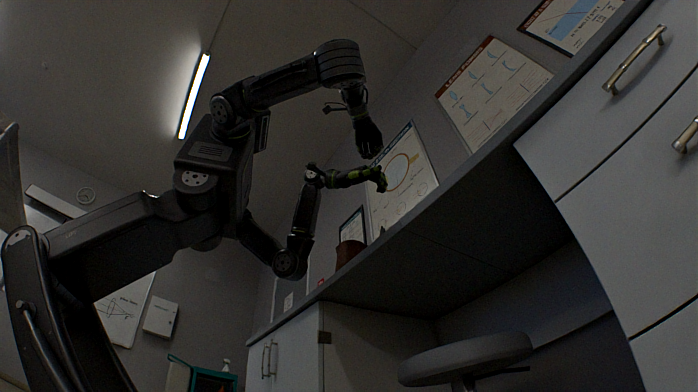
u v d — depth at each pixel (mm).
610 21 305
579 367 593
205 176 597
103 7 1736
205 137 662
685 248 174
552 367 667
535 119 434
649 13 248
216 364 2902
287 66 530
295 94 586
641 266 218
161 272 3195
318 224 2838
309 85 536
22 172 2348
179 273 3359
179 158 584
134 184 3406
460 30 1907
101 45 2000
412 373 491
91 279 438
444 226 637
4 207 511
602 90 325
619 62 301
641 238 228
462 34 1864
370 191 2169
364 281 804
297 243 802
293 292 2732
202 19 2072
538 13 1223
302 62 508
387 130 2332
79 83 2218
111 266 471
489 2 1686
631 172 262
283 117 2913
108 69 2204
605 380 504
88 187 3034
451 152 1541
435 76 1989
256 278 4079
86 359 390
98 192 3151
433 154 1679
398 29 2310
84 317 449
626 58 267
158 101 2591
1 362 1149
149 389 2205
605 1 830
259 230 856
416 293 894
